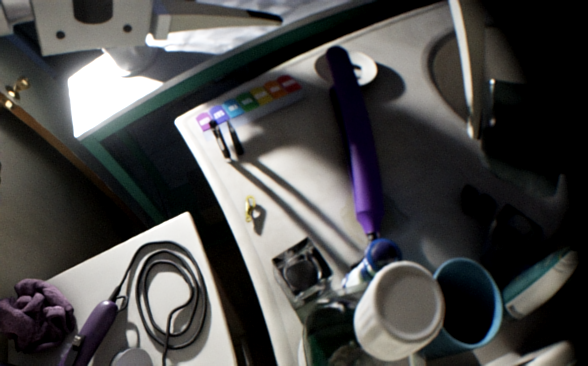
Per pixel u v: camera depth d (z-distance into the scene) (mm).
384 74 174
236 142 330
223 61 391
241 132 352
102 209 1369
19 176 923
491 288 63
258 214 315
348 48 213
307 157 272
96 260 523
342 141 235
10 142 959
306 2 244
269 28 304
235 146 338
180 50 452
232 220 339
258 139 330
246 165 339
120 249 492
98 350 464
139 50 485
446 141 118
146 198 786
